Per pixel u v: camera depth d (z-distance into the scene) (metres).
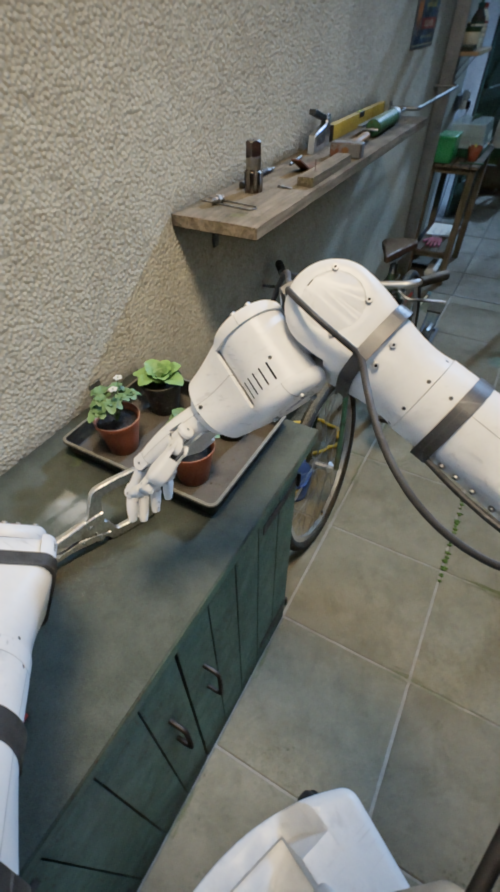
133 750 0.711
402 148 2.487
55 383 0.909
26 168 0.709
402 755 1.298
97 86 0.767
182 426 0.456
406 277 2.062
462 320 3.088
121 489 0.832
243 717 1.377
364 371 0.360
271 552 1.071
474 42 2.621
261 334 0.403
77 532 0.687
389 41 1.809
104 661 0.610
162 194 0.990
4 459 0.864
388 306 0.378
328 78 1.471
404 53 2.005
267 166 1.329
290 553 1.791
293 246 1.680
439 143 2.937
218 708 1.150
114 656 0.615
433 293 3.391
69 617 0.656
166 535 0.756
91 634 0.637
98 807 0.665
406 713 1.375
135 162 0.894
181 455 0.448
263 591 1.141
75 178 0.790
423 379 0.376
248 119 1.170
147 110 0.876
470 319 3.096
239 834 1.181
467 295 3.356
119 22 0.762
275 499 0.825
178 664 0.773
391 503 1.960
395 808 1.212
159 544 0.743
